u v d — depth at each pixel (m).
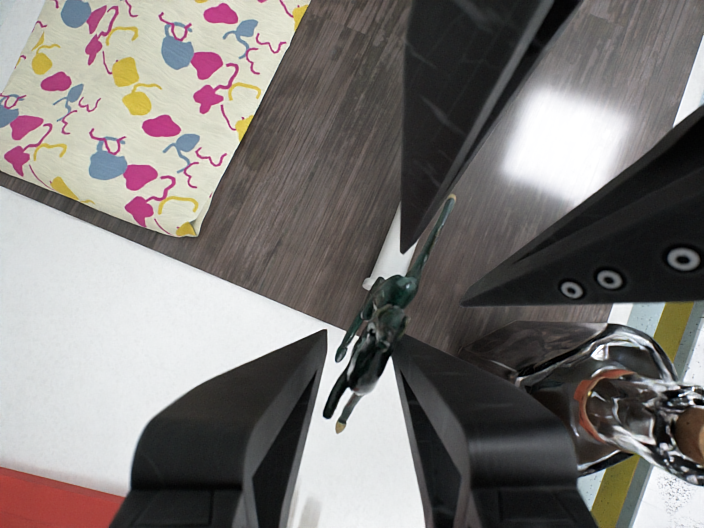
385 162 0.308
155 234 0.307
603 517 0.324
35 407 0.295
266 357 0.106
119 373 0.296
